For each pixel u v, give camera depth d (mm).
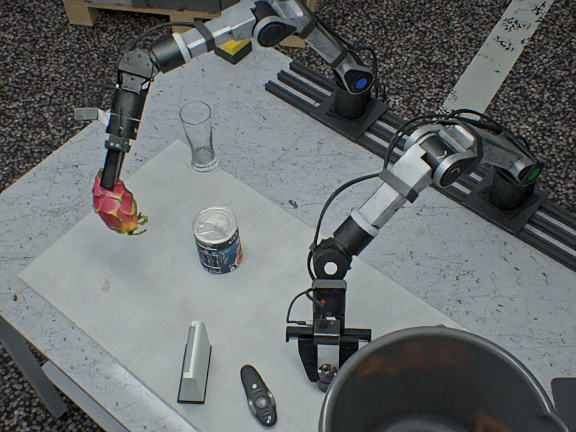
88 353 1531
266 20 1478
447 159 1321
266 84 1903
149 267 1638
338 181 1749
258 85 1930
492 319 1538
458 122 1371
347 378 1221
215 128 1855
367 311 1558
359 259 1628
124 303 1591
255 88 1925
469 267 1608
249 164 1788
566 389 1437
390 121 1823
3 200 1756
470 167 1362
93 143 1843
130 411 1459
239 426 1433
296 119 1861
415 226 1671
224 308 1575
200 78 1953
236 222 1558
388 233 1664
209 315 1567
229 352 1519
